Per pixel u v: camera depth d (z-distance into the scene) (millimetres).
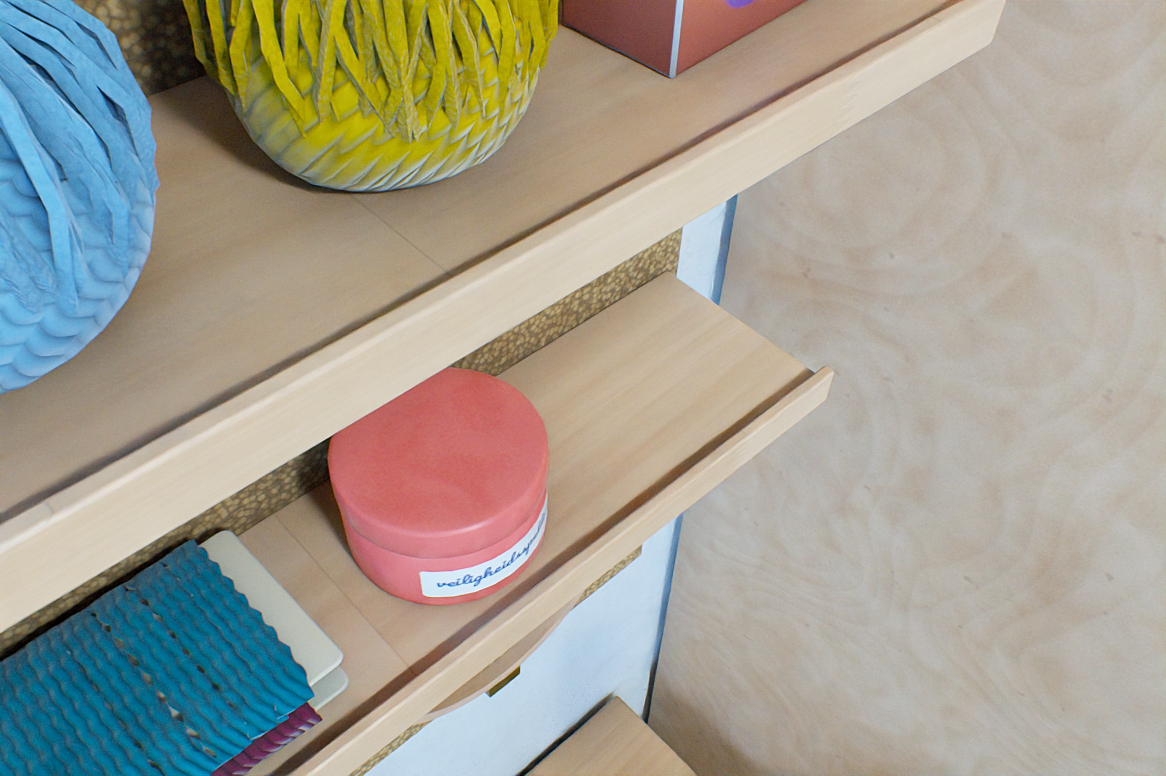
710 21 295
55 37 177
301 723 353
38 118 173
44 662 346
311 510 423
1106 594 501
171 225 246
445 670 369
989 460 515
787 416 466
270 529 417
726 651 821
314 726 362
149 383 212
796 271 551
